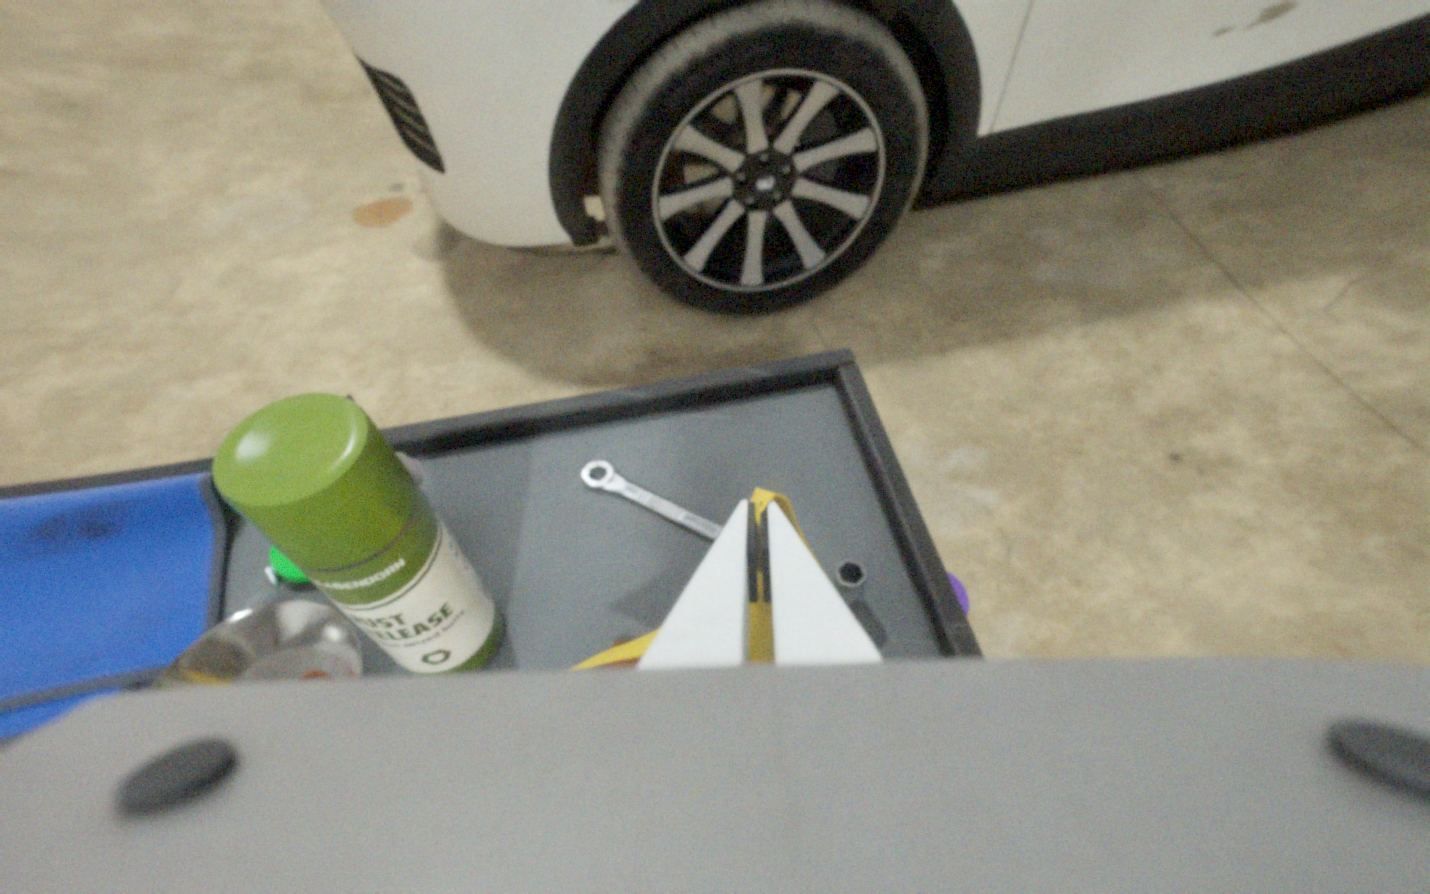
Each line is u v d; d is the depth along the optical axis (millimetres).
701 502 528
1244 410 1745
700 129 1580
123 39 2908
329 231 2293
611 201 1631
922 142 1670
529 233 1750
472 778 58
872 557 497
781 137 1641
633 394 569
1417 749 55
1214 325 1905
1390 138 2265
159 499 510
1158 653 1420
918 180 1750
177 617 486
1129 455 1685
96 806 59
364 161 2507
